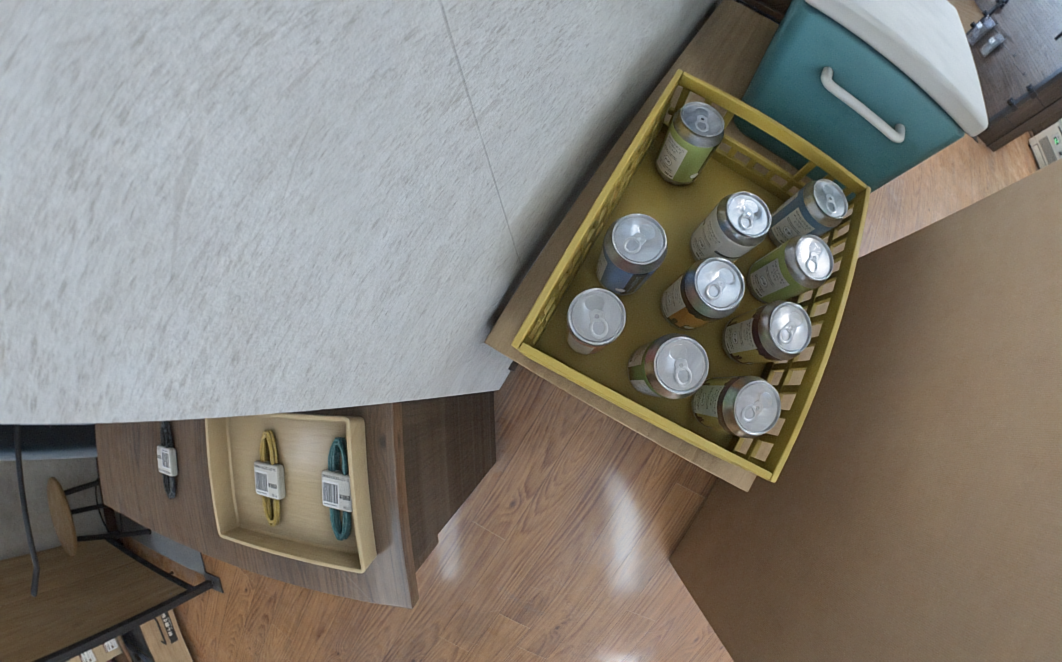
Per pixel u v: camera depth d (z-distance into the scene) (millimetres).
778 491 664
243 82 69
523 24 171
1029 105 716
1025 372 238
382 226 181
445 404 539
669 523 921
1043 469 168
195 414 110
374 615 869
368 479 321
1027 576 128
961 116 233
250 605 849
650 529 918
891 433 451
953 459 310
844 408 600
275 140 93
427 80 142
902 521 344
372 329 229
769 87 407
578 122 360
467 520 919
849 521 441
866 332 632
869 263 710
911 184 1074
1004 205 322
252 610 846
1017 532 168
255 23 59
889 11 226
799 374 476
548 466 940
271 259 121
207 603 835
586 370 467
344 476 304
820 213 377
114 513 852
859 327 663
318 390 200
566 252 355
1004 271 310
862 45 263
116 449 311
